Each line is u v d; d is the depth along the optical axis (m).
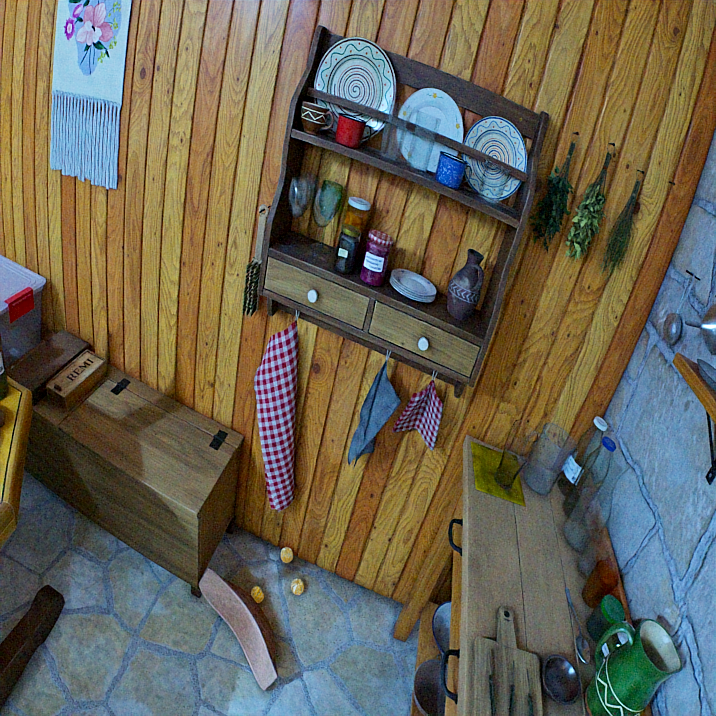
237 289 1.457
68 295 1.669
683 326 0.958
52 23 1.225
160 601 1.523
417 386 1.438
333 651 1.593
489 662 0.764
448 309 1.187
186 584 1.616
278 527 1.842
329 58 1.082
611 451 1.082
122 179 1.403
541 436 1.394
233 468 1.676
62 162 1.434
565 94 0.999
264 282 1.222
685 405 0.885
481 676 0.738
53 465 1.544
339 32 1.082
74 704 1.121
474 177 1.108
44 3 1.196
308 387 1.543
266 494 1.794
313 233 1.323
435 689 1.363
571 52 0.953
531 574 0.986
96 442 1.412
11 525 0.808
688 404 0.874
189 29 1.158
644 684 0.620
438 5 0.996
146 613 1.466
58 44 1.243
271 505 1.669
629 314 1.163
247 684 1.399
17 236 1.629
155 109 1.280
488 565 0.978
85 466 1.473
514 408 1.374
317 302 1.201
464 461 1.292
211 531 1.578
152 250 1.483
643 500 0.972
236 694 1.359
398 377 1.435
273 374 1.429
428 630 1.543
